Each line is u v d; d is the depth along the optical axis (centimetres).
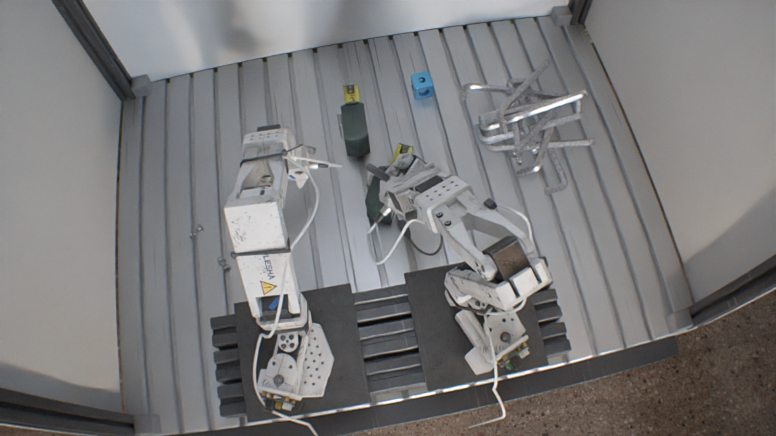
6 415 41.8
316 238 81.3
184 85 92.6
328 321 71.8
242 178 58.8
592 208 82.2
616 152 86.6
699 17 61.8
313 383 67.7
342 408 73.0
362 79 91.9
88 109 77.7
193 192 85.8
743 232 61.9
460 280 57.5
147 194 84.5
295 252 80.4
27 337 52.6
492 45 94.4
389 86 91.2
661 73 74.6
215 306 77.4
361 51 94.2
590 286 77.5
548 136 83.7
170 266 81.1
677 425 145.3
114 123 87.6
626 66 84.6
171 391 72.7
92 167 77.0
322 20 89.0
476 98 90.1
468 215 54.6
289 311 59.4
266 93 92.7
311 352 69.1
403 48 94.3
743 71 55.9
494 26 96.1
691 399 148.0
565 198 82.9
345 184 84.4
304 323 62.2
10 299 50.8
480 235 80.9
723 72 59.8
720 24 57.9
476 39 94.9
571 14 93.9
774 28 48.5
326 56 94.0
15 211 54.5
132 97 91.2
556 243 80.2
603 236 80.4
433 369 69.1
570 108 90.6
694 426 144.8
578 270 78.5
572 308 76.4
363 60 93.5
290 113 89.6
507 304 47.9
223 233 83.0
